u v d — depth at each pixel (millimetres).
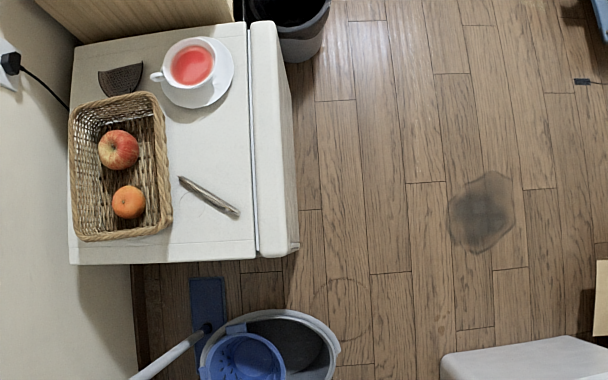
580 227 1267
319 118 1322
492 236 1273
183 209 800
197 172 807
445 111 1315
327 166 1307
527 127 1304
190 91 815
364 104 1323
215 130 814
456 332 1247
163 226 713
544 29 1336
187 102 806
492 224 1276
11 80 690
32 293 739
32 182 771
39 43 790
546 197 1280
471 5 1350
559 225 1270
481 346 1241
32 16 757
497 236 1273
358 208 1292
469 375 1013
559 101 1310
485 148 1300
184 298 1278
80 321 907
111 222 796
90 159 786
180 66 777
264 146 808
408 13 1351
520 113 1309
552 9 1343
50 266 813
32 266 750
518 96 1314
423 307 1258
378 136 1312
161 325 1272
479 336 1244
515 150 1297
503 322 1246
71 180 721
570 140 1296
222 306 1255
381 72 1332
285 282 1276
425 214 1285
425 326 1252
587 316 1237
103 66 835
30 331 715
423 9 1351
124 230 769
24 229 735
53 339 788
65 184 898
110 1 754
